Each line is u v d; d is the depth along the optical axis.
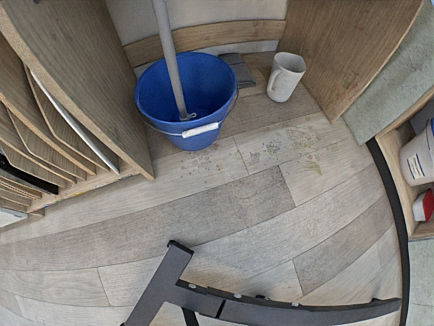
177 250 0.389
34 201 0.450
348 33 0.376
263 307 0.333
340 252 0.496
